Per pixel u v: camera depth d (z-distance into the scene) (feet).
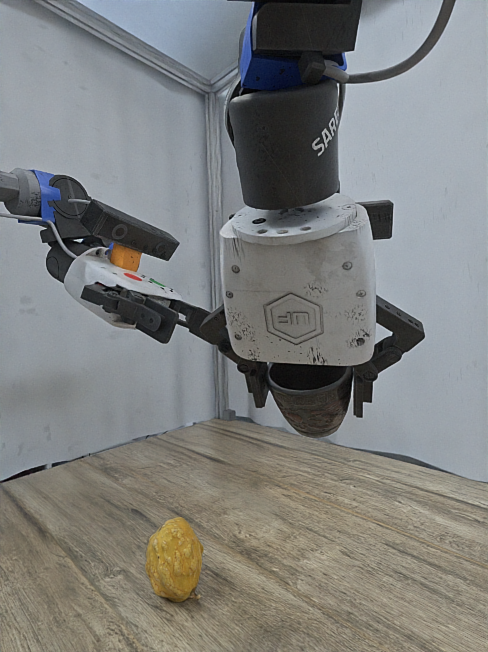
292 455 2.611
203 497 2.050
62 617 1.279
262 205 0.653
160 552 1.304
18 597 1.381
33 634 1.220
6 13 2.515
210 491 2.116
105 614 1.280
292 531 1.707
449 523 1.748
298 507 1.913
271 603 1.296
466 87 2.193
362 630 1.184
